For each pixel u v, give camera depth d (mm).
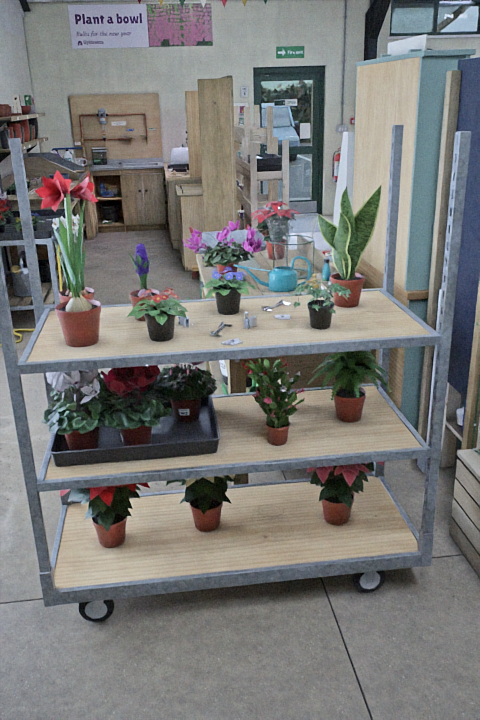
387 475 3253
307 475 3273
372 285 3683
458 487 2678
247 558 2393
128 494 2395
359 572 2378
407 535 2492
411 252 3079
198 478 2359
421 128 2882
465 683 2104
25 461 2062
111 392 2348
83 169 8399
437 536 2798
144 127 9464
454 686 2095
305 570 2346
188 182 7955
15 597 2526
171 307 2091
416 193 2982
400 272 3195
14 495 3181
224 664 2200
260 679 2140
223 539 2500
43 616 2429
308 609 2423
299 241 4255
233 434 2369
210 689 2109
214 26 9142
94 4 8874
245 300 2508
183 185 7903
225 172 6226
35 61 9032
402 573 2590
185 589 2312
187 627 2358
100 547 2476
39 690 2125
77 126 9353
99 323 2100
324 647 2255
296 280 3411
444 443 3255
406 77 2953
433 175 2962
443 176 2832
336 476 2408
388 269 2542
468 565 2623
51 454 2174
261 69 9494
